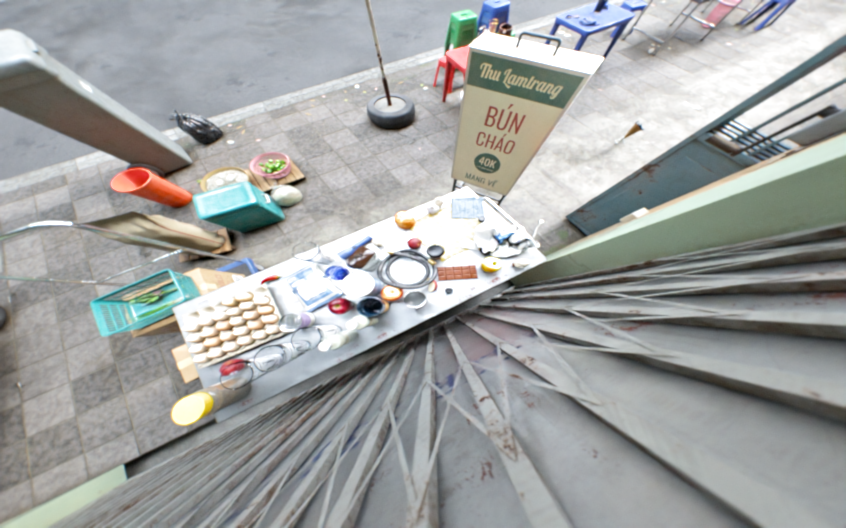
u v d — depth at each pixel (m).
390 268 0.767
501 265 0.698
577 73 0.663
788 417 0.135
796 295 0.230
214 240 1.503
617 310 0.355
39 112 1.255
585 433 0.190
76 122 1.359
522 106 0.823
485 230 0.742
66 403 1.281
